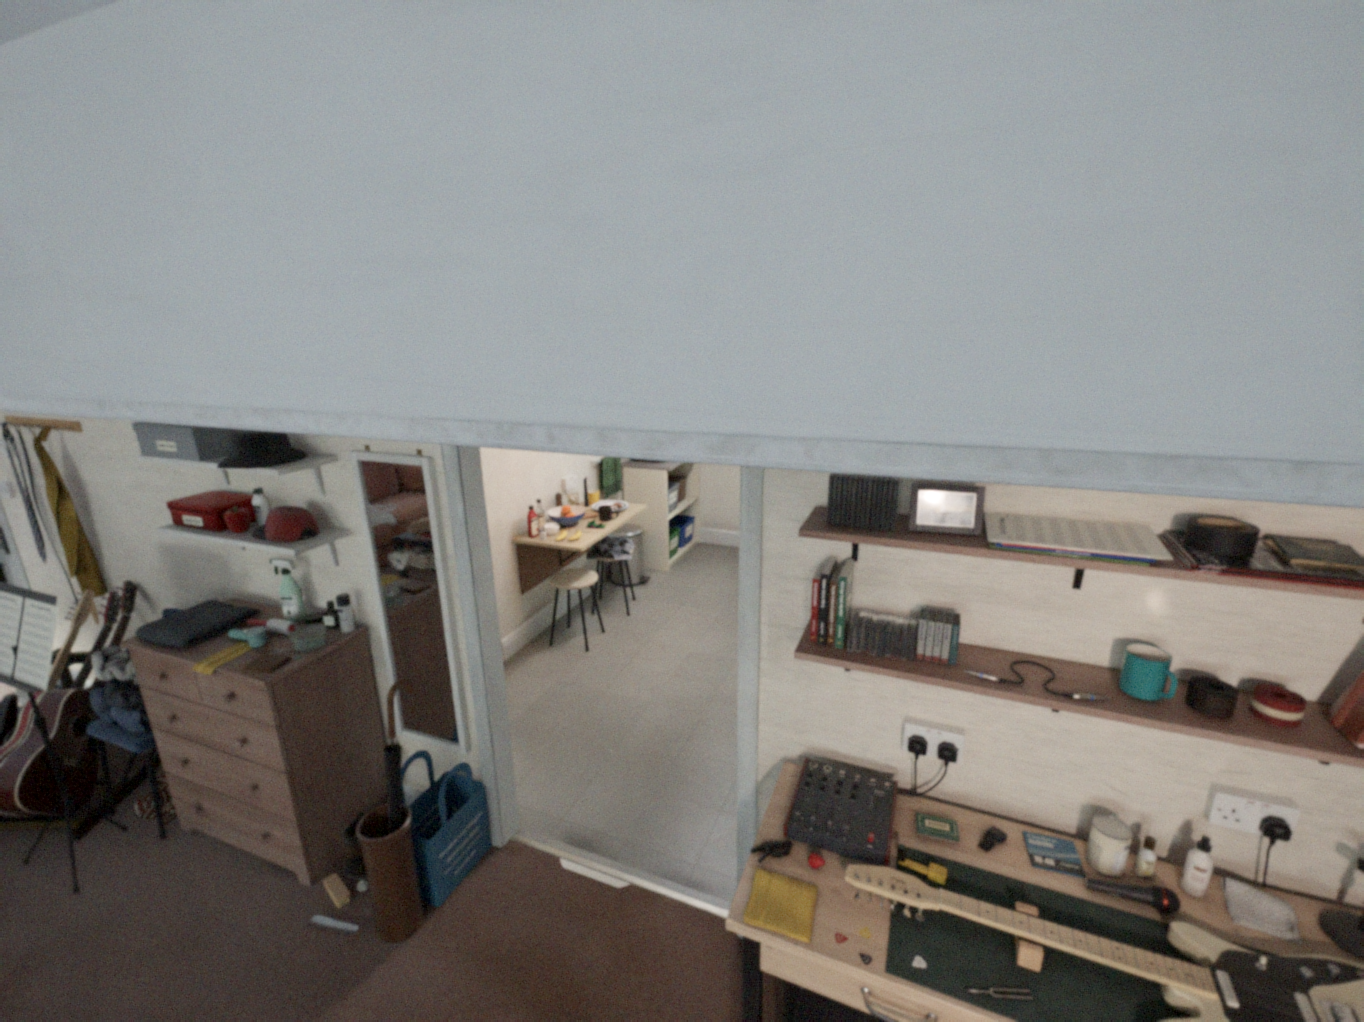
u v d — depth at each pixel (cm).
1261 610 139.7
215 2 12.8
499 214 11.6
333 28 11.9
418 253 12.6
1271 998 121.6
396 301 13.1
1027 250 8.6
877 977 132.0
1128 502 143.7
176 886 252.9
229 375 15.8
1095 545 132.4
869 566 170.9
